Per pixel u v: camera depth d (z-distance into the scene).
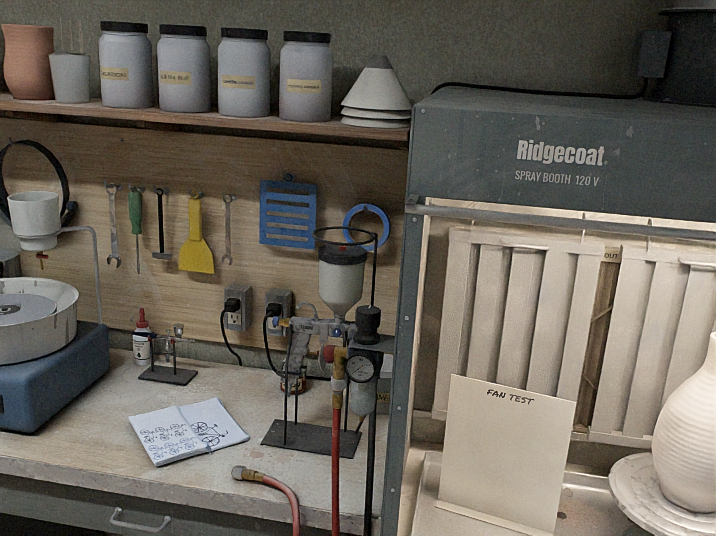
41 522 1.650
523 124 0.805
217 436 1.362
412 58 1.419
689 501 1.056
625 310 1.211
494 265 1.230
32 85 1.424
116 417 1.427
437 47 1.403
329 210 1.535
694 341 1.204
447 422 1.210
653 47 1.190
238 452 1.330
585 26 1.341
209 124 1.335
